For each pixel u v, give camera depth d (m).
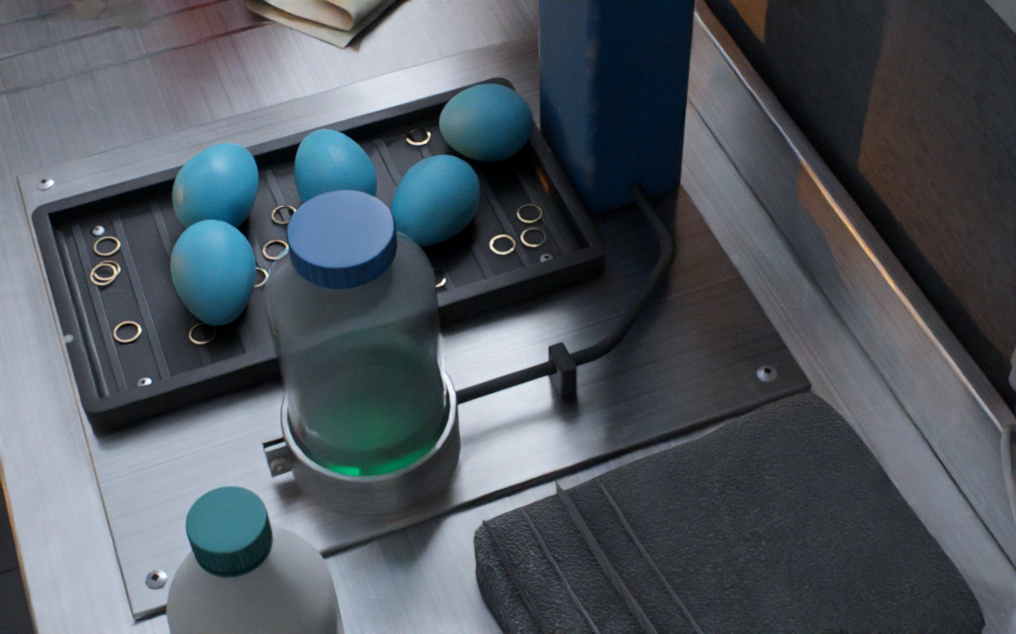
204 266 1.085
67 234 1.183
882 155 1.062
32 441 1.075
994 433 0.961
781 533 0.956
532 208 1.186
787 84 1.170
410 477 0.995
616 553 0.950
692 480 0.984
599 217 1.186
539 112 1.263
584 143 1.129
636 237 1.172
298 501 1.030
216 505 0.755
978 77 0.921
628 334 1.112
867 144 1.077
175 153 1.245
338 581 0.997
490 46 1.316
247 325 1.120
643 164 1.159
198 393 1.075
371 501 1.003
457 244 1.165
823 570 0.937
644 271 1.150
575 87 1.109
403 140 1.238
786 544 0.950
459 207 1.134
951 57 0.942
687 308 1.126
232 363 1.075
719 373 1.087
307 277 0.888
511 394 1.081
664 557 0.947
